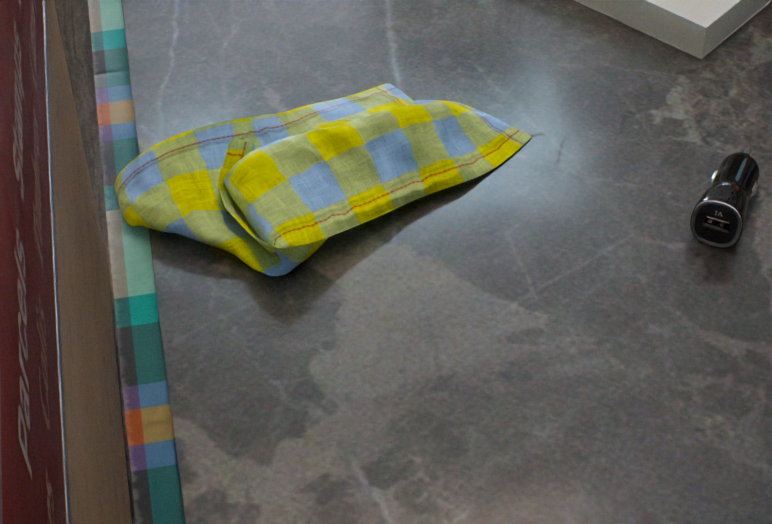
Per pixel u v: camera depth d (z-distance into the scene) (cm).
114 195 71.9
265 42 81.0
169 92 77.7
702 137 74.4
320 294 66.2
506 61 79.4
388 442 59.8
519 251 68.2
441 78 78.3
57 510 78.7
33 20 110.1
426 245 68.6
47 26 129.5
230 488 58.1
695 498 57.5
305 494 57.9
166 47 80.8
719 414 60.7
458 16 82.7
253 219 66.6
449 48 80.4
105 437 126.0
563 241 68.7
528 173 72.4
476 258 67.9
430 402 61.4
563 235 69.0
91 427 113.7
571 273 67.1
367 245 68.6
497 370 62.7
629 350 63.5
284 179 67.6
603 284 66.5
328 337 64.2
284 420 60.7
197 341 64.1
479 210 70.4
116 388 150.6
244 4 83.8
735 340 63.8
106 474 120.9
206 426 60.5
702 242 68.4
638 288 66.3
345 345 63.9
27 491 68.1
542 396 61.6
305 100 77.0
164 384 62.7
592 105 76.4
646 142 74.1
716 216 67.1
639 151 73.6
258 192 67.2
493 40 80.9
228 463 59.1
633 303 65.6
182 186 68.2
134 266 68.2
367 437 60.0
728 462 58.8
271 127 73.6
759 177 72.0
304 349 63.7
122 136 75.4
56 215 111.4
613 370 62.6
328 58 79.8
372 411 61.1
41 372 81.5
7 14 91.5
